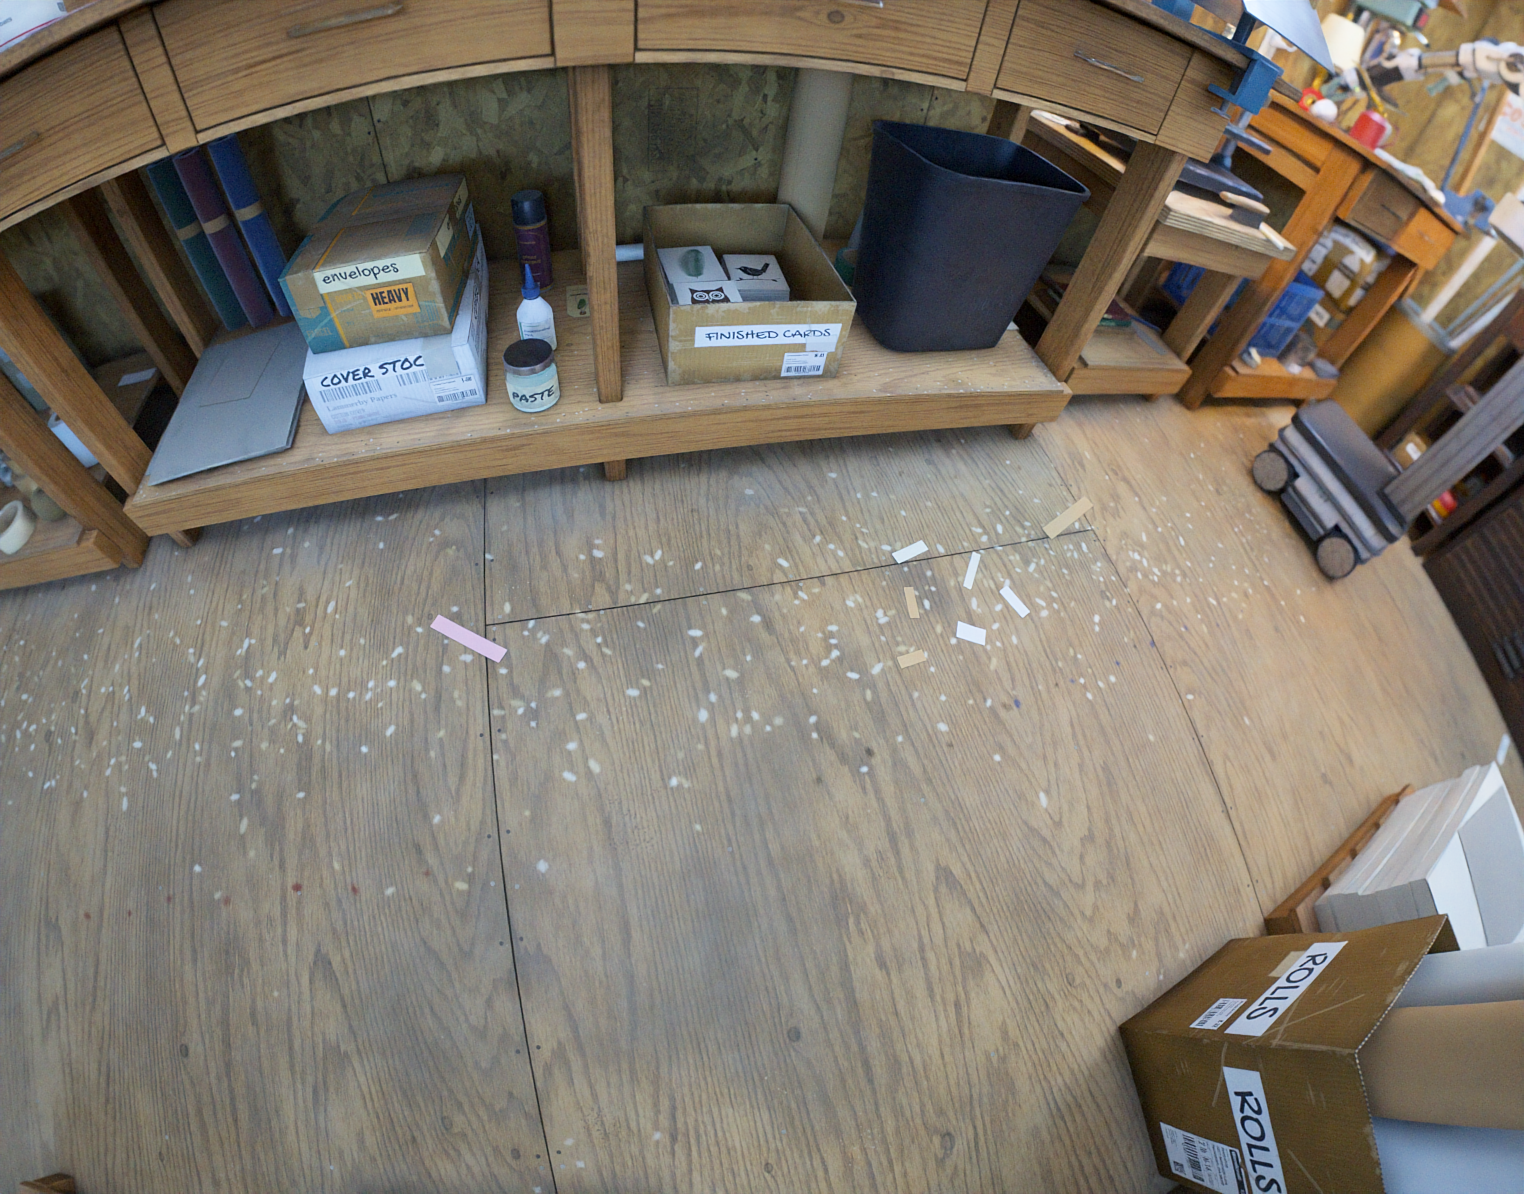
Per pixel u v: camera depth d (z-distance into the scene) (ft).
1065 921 2.165
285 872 2.176
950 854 2.391
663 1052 1.897
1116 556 3.402
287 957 1.953
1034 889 2.269
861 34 1.513
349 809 2.391
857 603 3.145
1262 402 4.745
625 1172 1.576
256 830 2.266
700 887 2.316
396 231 2.375
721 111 3.400
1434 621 3.145
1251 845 2.266
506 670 2.852
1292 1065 0.930
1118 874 2.272
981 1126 1.641
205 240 2.878
